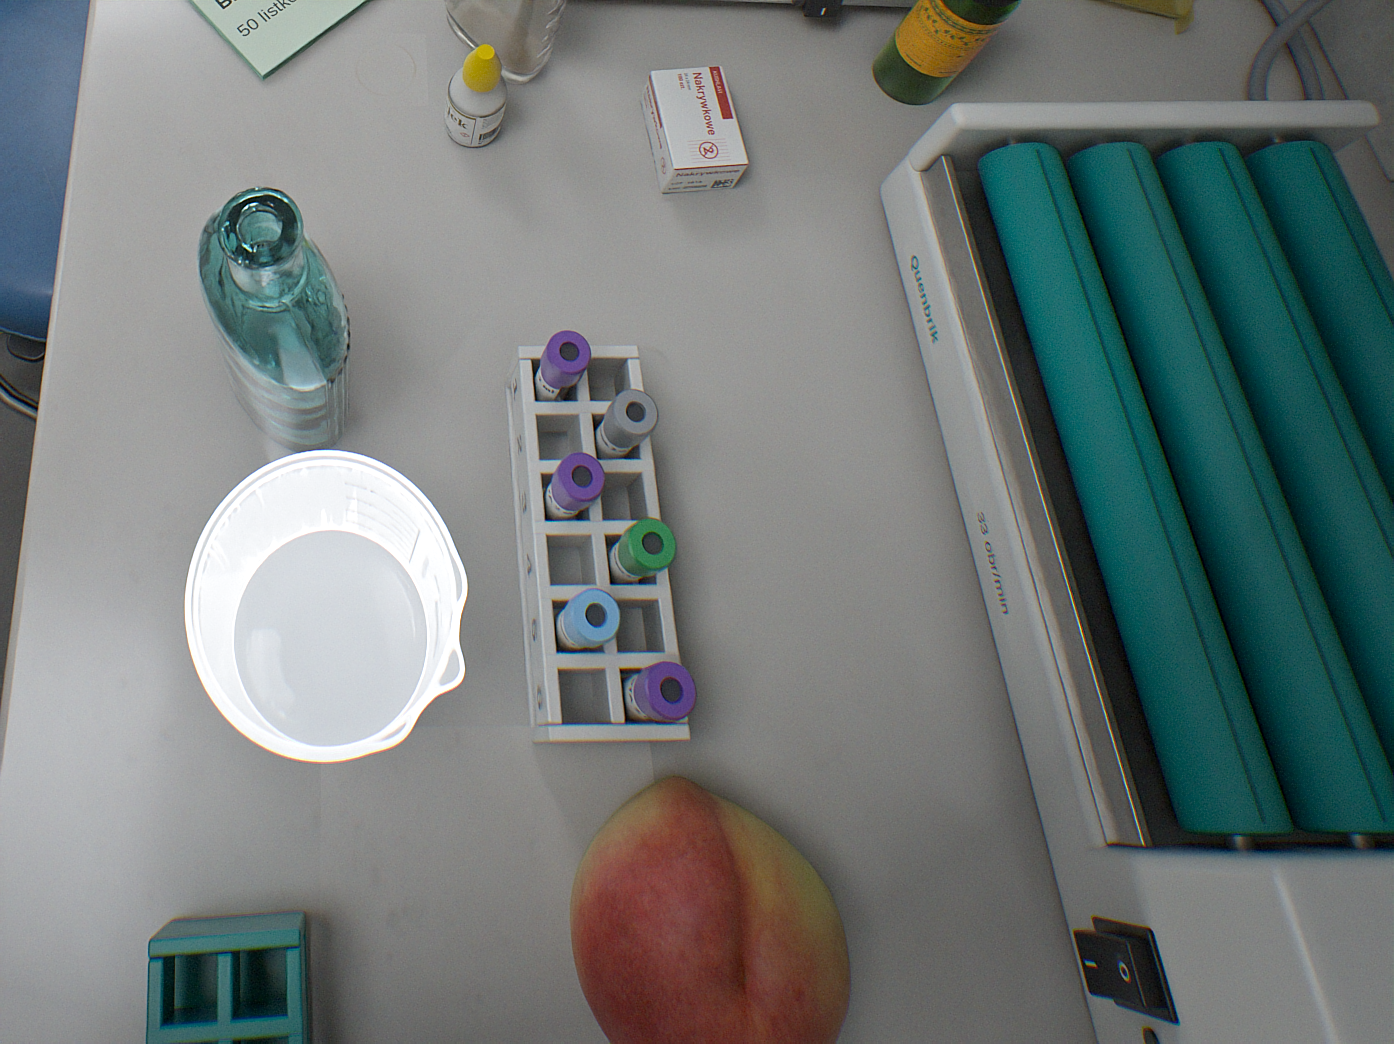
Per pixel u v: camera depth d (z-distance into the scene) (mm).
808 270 537
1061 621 413
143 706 447
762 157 566
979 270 469
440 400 506
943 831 428
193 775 436
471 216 550
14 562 1294
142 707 447
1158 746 382
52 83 1016
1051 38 601
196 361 514
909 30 550
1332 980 329
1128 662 412
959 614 464
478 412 504
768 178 560
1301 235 463
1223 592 403
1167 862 361
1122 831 381
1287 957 335
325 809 430
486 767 437
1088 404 425
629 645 454
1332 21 589
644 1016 350
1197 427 421
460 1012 401
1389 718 381
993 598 449
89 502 484
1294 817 374
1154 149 493
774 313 526
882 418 503
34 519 481
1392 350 432
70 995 403
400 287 532
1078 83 587
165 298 529
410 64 591
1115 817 384
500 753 440
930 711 447
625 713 417
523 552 471
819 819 429
